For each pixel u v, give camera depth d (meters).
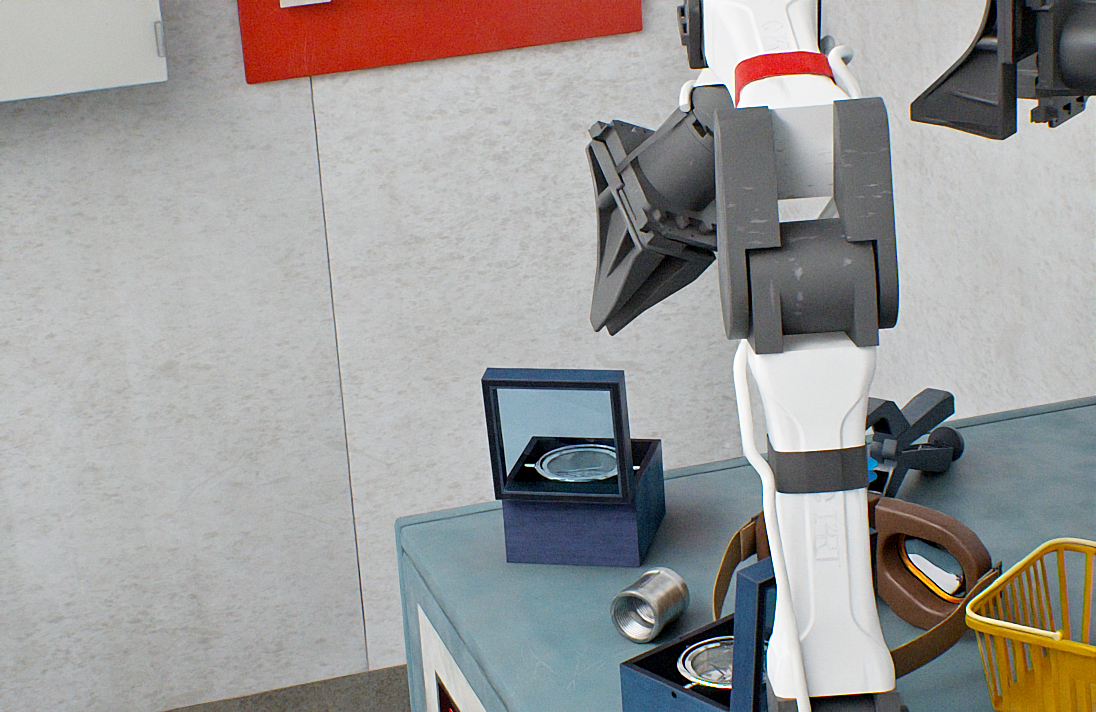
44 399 3.386
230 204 3.376
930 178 2.932
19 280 3.332
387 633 3.614
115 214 3.340
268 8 3.300
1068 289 2.656
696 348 3.612
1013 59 1.781
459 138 3.432
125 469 3.443
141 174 3.334
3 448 3.391
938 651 1.847
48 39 3.108
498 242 3.489
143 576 3.494
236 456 3.479
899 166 3.008
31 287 3.339
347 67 3.349
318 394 3.484
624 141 1.769
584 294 3.544
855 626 1.507
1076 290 2.640
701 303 3.594
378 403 3.511
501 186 3.467
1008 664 1.809
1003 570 2.009
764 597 1.648
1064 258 2.654
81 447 3.419
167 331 3.403
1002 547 2.046
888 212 1.469
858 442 1.493
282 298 3.432
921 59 2.906
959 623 1.853
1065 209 2.635
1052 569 2.005
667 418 3.632
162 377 3.420
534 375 1.996
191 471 3.469
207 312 3.410
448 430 3.550
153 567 3.494
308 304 3.444
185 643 3.538
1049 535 2.061
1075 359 2.666
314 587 3.565
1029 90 1.888
